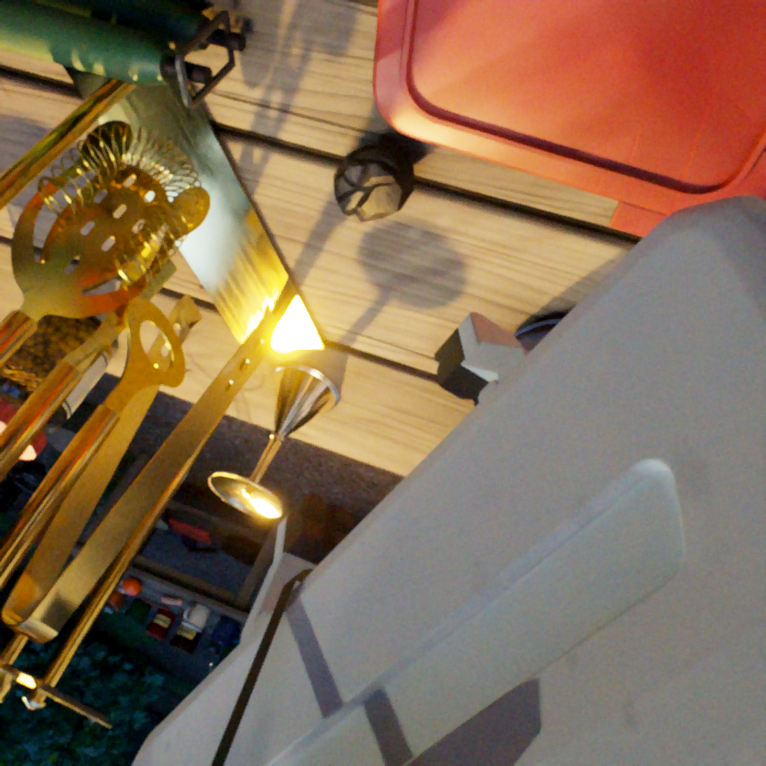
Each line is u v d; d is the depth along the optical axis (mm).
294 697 127
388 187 341
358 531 138
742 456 72
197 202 371
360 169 339
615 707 70
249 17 331
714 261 89
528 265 387
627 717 68
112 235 352
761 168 245
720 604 66
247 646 156
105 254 348
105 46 305
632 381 92
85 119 354
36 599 349
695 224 96
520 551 94
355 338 497
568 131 260
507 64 248
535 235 370
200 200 360
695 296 89
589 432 94
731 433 74
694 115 239
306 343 519
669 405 84
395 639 109
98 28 307
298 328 507
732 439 74
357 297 461
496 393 120
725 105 233
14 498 3815
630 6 220
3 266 598
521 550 94
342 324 490
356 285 452
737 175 248
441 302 436
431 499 120
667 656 68
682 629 68
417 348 481
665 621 70
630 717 68
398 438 584
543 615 88
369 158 339
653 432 84
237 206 430
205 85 322
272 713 131
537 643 87
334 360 528
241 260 470
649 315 95
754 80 224
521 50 243
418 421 552
